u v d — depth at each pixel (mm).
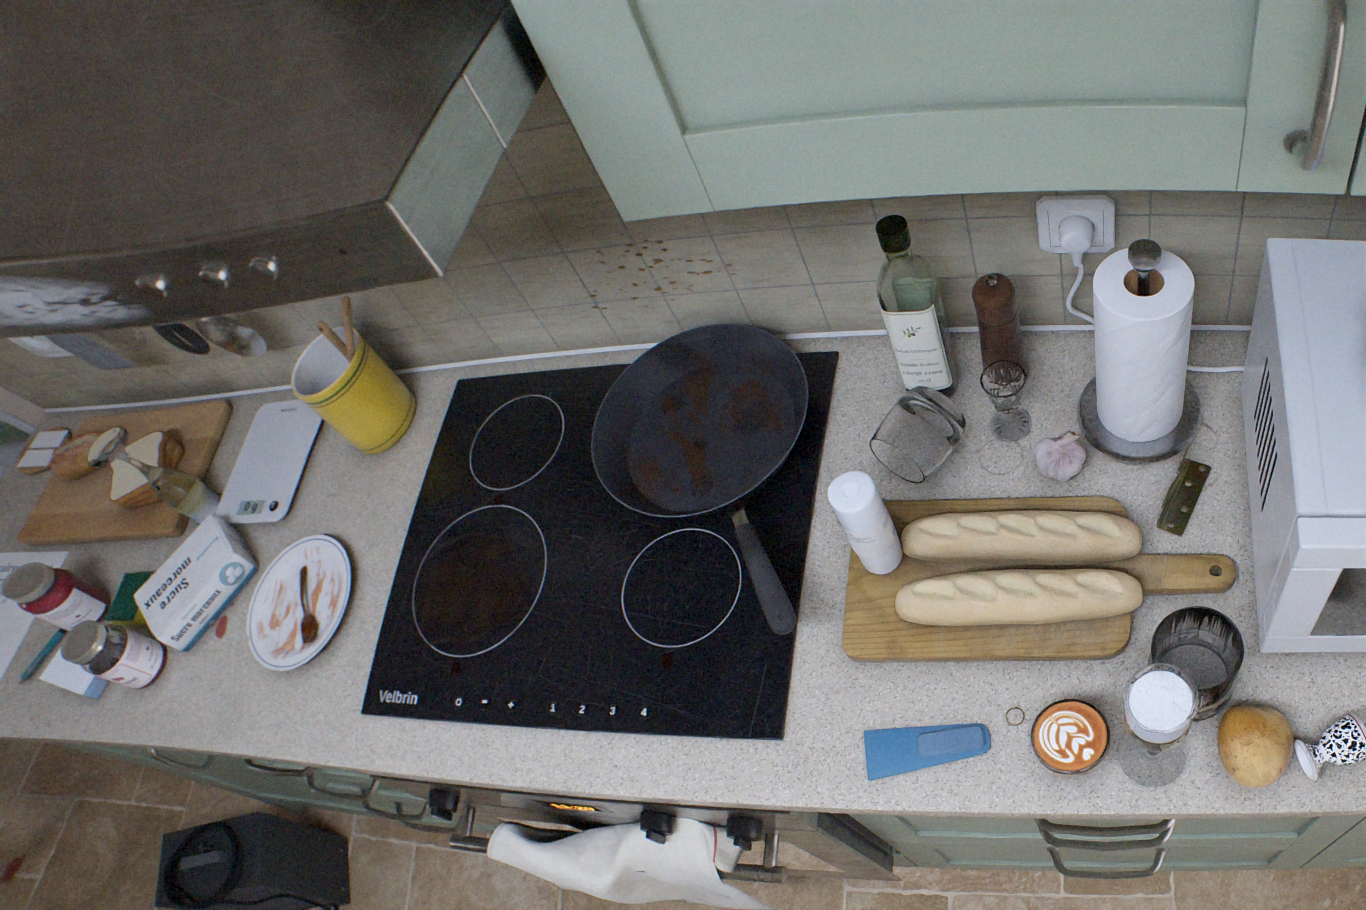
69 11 357
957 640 1039
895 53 508
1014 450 1155
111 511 1154
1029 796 987
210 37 359
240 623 1088
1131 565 1070
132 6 356
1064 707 950
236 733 1020
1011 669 1043
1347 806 973
